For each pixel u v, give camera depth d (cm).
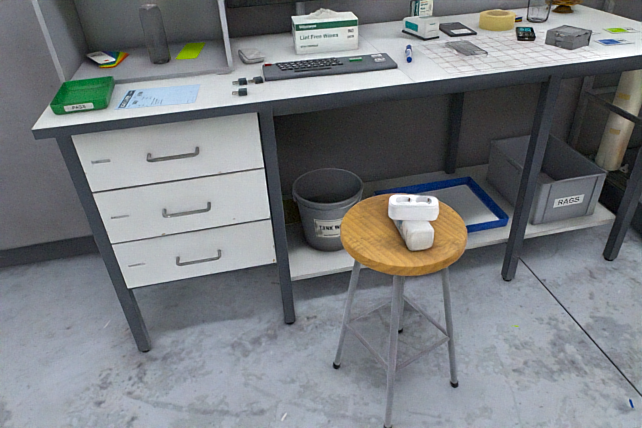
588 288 188.2
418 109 218.2
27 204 202.6
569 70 141.3
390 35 175.0
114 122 120.9
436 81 134.0
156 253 148.5
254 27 183.8
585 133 246.5
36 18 166.7
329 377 159.5
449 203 207.9
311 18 158.2
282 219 153.0
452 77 134.6
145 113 122.7
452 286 192.6
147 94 134.3
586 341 166.9
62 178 199.7
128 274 150.5
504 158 205.9
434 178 228.6
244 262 157.8
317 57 156.4
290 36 180.5
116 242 143.4
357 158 225.2
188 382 160.5
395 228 123.4
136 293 197.8
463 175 229.7
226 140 133.4
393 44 165.0
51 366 168.6
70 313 190.0
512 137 237.9
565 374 156.3
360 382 157.3
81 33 163.0
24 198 200.9
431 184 217.6
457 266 202.5
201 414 150.3
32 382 163.4
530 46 155.0
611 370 156.7
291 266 180.0
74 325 184.5
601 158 233.6
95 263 215.4
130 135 126.8
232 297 193.2
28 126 185.6
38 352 174.2
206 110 124.4
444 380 156.5
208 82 140.6
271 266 208.1
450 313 137.1
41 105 182.5
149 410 152.4
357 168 228.2
